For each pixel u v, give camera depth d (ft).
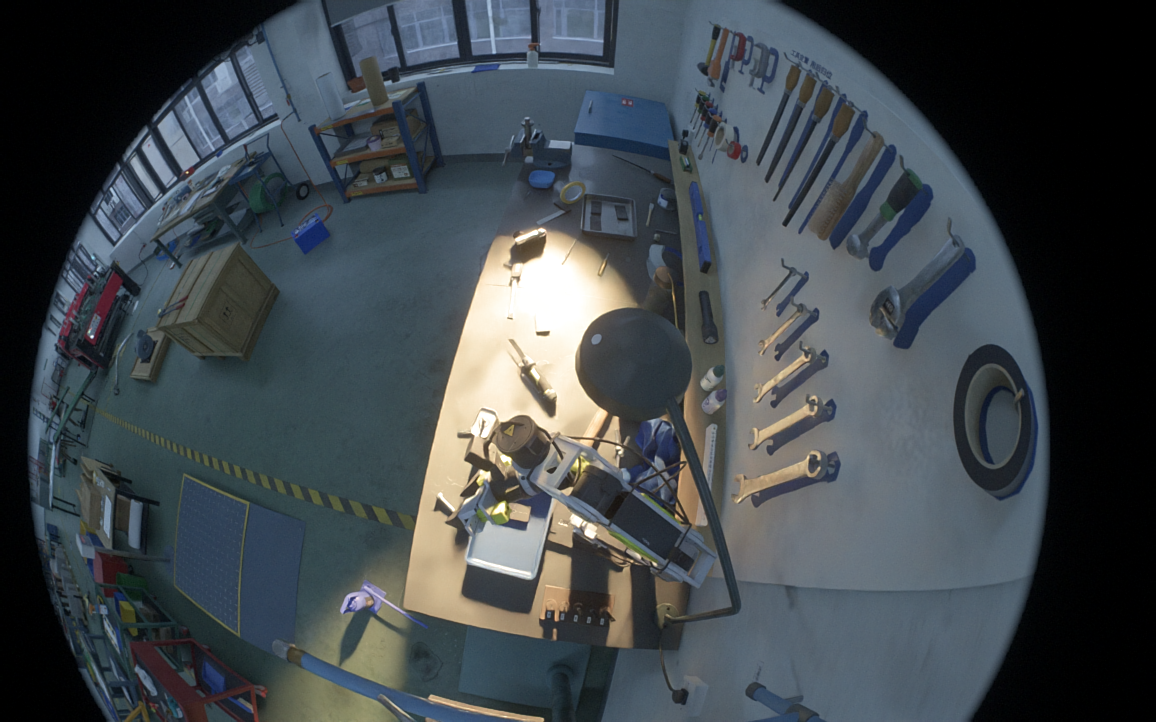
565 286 3.847
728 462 2.738
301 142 6.201
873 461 1.089
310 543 5.982
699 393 2.954
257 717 4.578
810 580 1.392
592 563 3.188
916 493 0.790
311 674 5.350
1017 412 0.215
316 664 1.036
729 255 2.922
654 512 1.822
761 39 0.913
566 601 3.065
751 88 1.615
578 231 4.056
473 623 3.079
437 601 3.129
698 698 2.152
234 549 5.710
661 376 1.382
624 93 5.404
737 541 2.327
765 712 1.385
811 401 1.444
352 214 7.978
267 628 5.441
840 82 0.498
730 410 2.824
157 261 9.256
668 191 4.001
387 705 0.954
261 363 6.933
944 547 0.578
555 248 3.988
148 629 3.809
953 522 0.556
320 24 2.104
